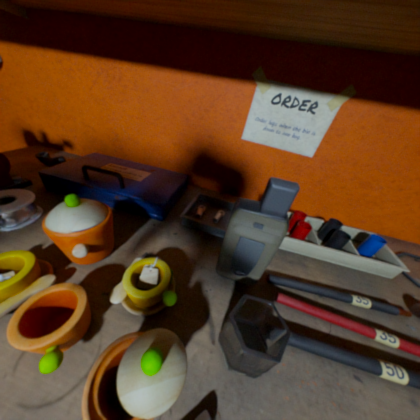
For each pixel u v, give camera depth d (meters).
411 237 0.406
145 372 0.109
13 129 0.560
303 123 0.342
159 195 0.330
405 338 0.217
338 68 0.289
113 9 0.282
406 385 0.178
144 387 0.110
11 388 0.140
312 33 0.240
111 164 0.410
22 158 0.458
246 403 0.152
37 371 0.149
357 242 0.361
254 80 0.327
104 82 0.403
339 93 0.305
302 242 0.294
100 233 0.210
